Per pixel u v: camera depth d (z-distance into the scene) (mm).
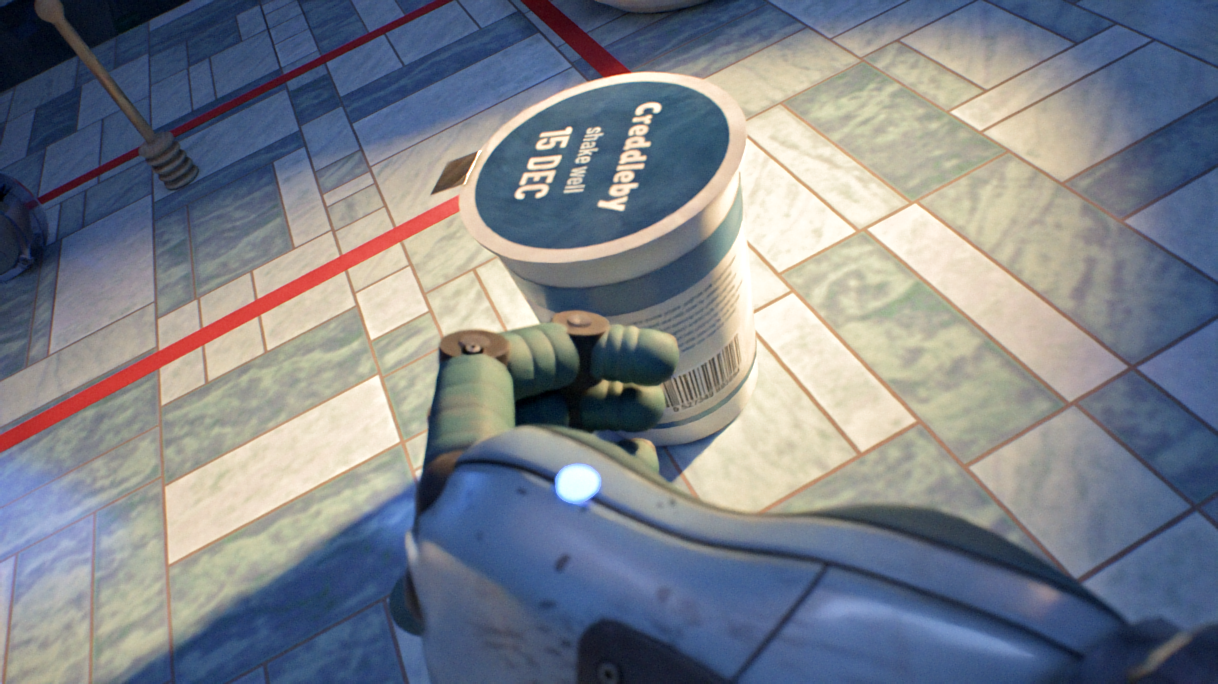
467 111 433
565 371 160
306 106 488
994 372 249
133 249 435
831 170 327
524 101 424
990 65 344
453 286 343
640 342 163
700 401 245
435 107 445
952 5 379
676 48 418
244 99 519
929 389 251
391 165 419
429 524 112
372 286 358
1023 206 288
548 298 212
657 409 174
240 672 251
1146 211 272
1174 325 242
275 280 381
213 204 443
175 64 592
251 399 331
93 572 294
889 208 305
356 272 368
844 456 244
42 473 337
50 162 540
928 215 298
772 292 294
